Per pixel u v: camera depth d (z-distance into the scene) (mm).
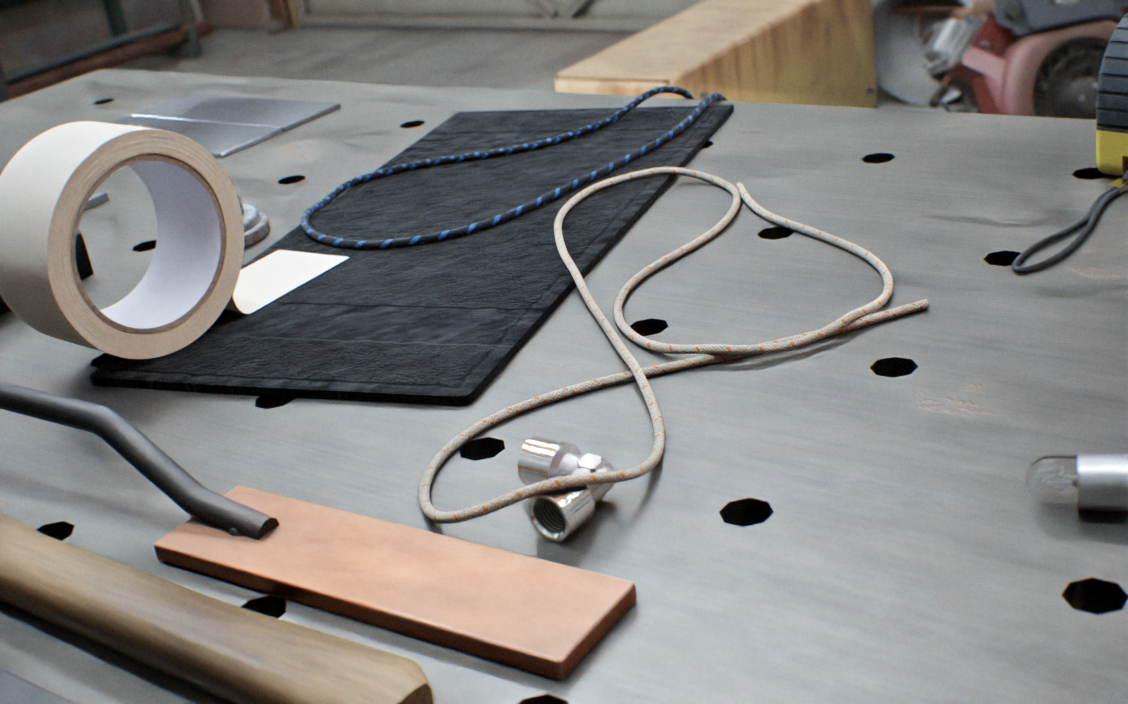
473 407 515
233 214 600
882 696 344
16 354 624
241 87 1033
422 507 449
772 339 531
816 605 380
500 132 818
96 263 720
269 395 547
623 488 449
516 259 632
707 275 595
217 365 572
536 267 620
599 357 538
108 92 1080
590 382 512
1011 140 695
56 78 5300
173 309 596
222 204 595
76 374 594
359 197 745
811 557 401
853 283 567
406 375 538
